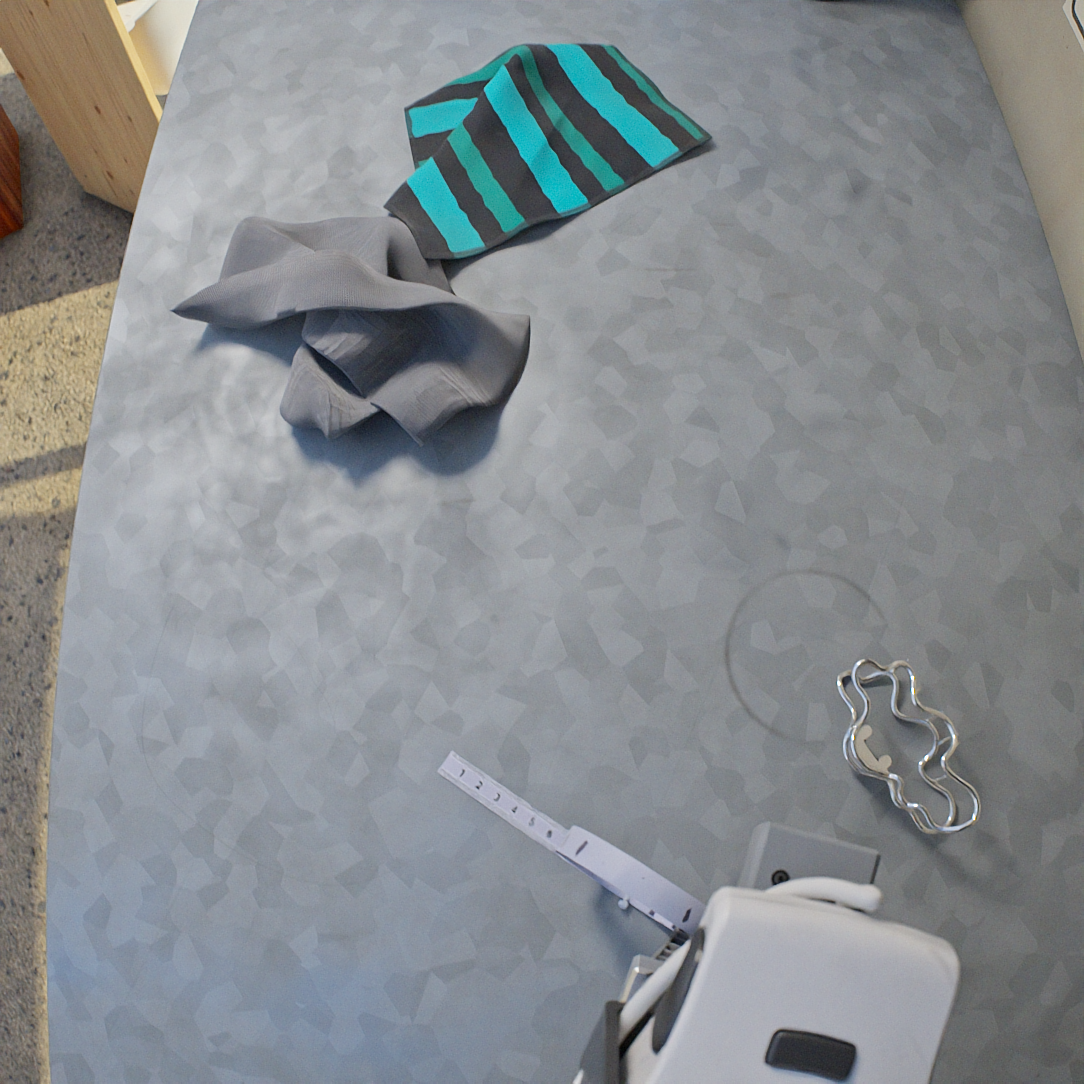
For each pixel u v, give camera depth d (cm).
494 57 58.7
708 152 55.9
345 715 45.1
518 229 52.9
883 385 50.6
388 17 60.3
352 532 48.1
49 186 162.5
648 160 55.5
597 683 45.6
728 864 42.7
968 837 42.8
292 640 46.3
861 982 19.4
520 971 41.2
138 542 48.0
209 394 50.7
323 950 41.5
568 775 44.2
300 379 47.4
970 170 55.9
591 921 42.0
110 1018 40.1
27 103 170.9
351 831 43.3
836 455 49.3
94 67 116.1
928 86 58.4
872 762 41.9
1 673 132.1
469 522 48.2
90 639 46.3
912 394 50.5
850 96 57.8
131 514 48.5
